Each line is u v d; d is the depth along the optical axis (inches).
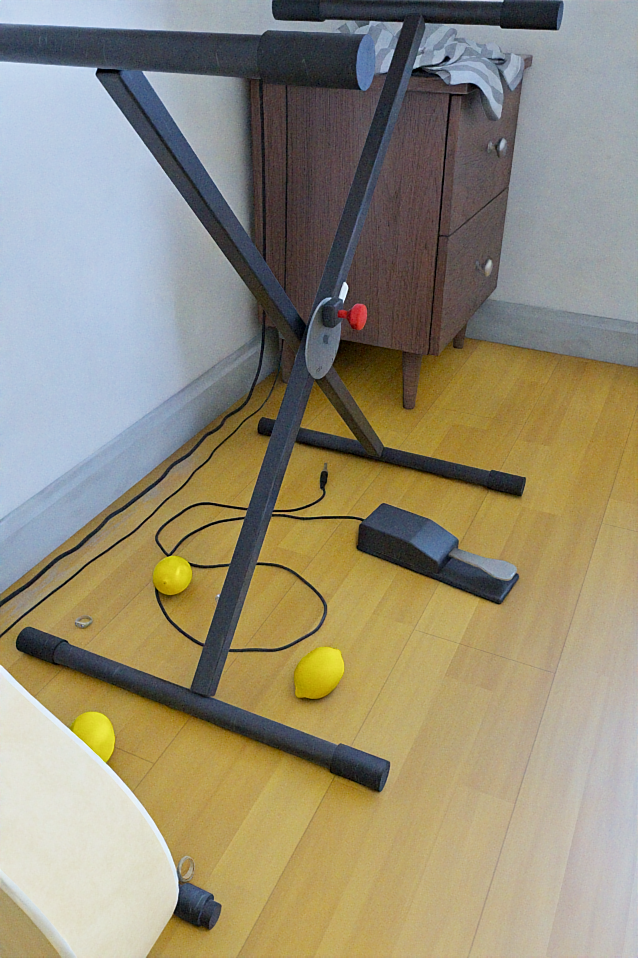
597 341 74.04
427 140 54.39
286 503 54.90
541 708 39.97
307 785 36.15
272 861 33.10
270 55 22.07
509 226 73.01
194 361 61.18
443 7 43.17
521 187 70.99
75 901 19.26
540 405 67.28
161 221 53.50
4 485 45.94
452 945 30.32
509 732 38.72
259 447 61.18
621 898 31.89
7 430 45.16
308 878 32.49
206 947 30.20
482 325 77.93
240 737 38.36
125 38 23.83
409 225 57.71
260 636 44.09
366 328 63.08
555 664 42.48
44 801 19.70
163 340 56.86
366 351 76.33
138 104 26.17
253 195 63.42
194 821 34.61
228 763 37.11
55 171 43.96
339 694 40.65
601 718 39.47
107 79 25.34
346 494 55.87
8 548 46.56
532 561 49.77
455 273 60.79
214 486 56.61
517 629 44.69
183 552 50.29
